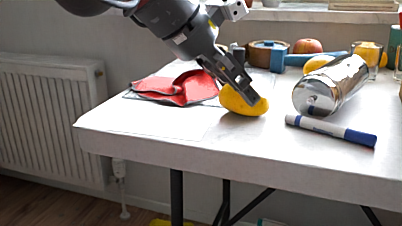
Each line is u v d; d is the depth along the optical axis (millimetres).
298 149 467
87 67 1153
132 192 1477
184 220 1402
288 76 776
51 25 1302
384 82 725
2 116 1384
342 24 949
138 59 1222
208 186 1320
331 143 481
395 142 480
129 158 531
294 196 1203
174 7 450
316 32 981
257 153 459
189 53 490
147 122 556
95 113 595
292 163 437
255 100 527
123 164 1310
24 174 1682
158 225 1362
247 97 519
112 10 1120
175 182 650
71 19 1260
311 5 1028
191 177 1333
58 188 1623
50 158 1381
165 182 1390
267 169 452
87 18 1234
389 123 538
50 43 1336
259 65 817
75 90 1197
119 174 1318
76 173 1352
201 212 1378
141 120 564
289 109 598
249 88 515
